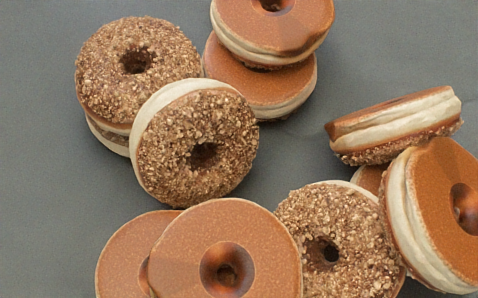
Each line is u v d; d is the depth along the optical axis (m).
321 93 0.430
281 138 0.411
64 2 0.468
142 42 0.363
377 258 0.301
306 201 0.325
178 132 0.315
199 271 0.293
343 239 0.313
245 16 0.374
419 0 0.475
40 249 0.369
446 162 0.306
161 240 0.300
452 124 0.329
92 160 0.400
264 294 0.289
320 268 0.322
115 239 0.337
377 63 0.444
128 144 0.375
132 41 0.363
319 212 0.319
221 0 0.380
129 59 0.367
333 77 0.437
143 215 0.345
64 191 0.389
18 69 0.436
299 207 0.327
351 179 0.370
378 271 0.301
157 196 0.340
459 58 0.447
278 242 0.303
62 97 0.425
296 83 0.391
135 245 0.335
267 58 0.371
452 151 0.314
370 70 0.440
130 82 0.347
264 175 0.397
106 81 0.345
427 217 0.277
